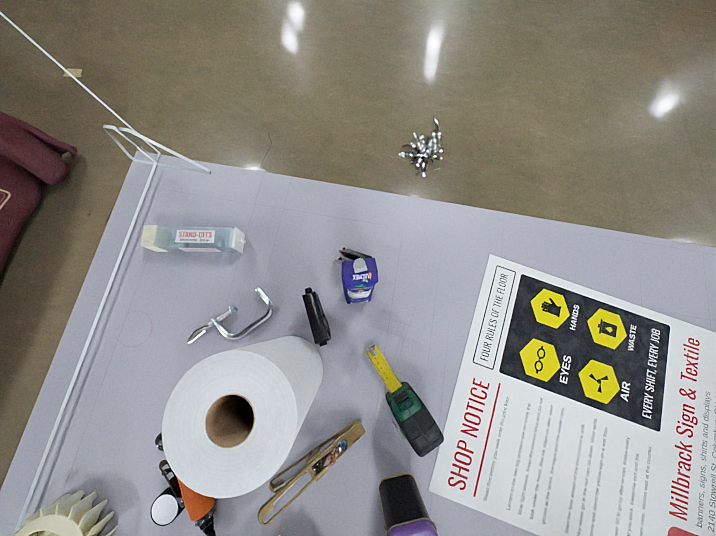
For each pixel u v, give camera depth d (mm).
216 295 485
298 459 431
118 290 483
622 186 1562
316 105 1637
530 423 449
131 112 1598
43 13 1746
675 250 523
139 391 447
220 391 238
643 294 502
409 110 1644
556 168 1578
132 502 413
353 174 1541
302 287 491
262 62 1699
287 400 238
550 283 502
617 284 505
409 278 499
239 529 408
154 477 421
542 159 1589
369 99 1655
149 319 473
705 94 1720
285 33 1753
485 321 484
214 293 485
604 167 1587
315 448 425
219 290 487
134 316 473
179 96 1630
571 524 418
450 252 512
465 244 516
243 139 1575
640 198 1547
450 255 511
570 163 1588
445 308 489
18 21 1727
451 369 466
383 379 448
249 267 497
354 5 1819
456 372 465
